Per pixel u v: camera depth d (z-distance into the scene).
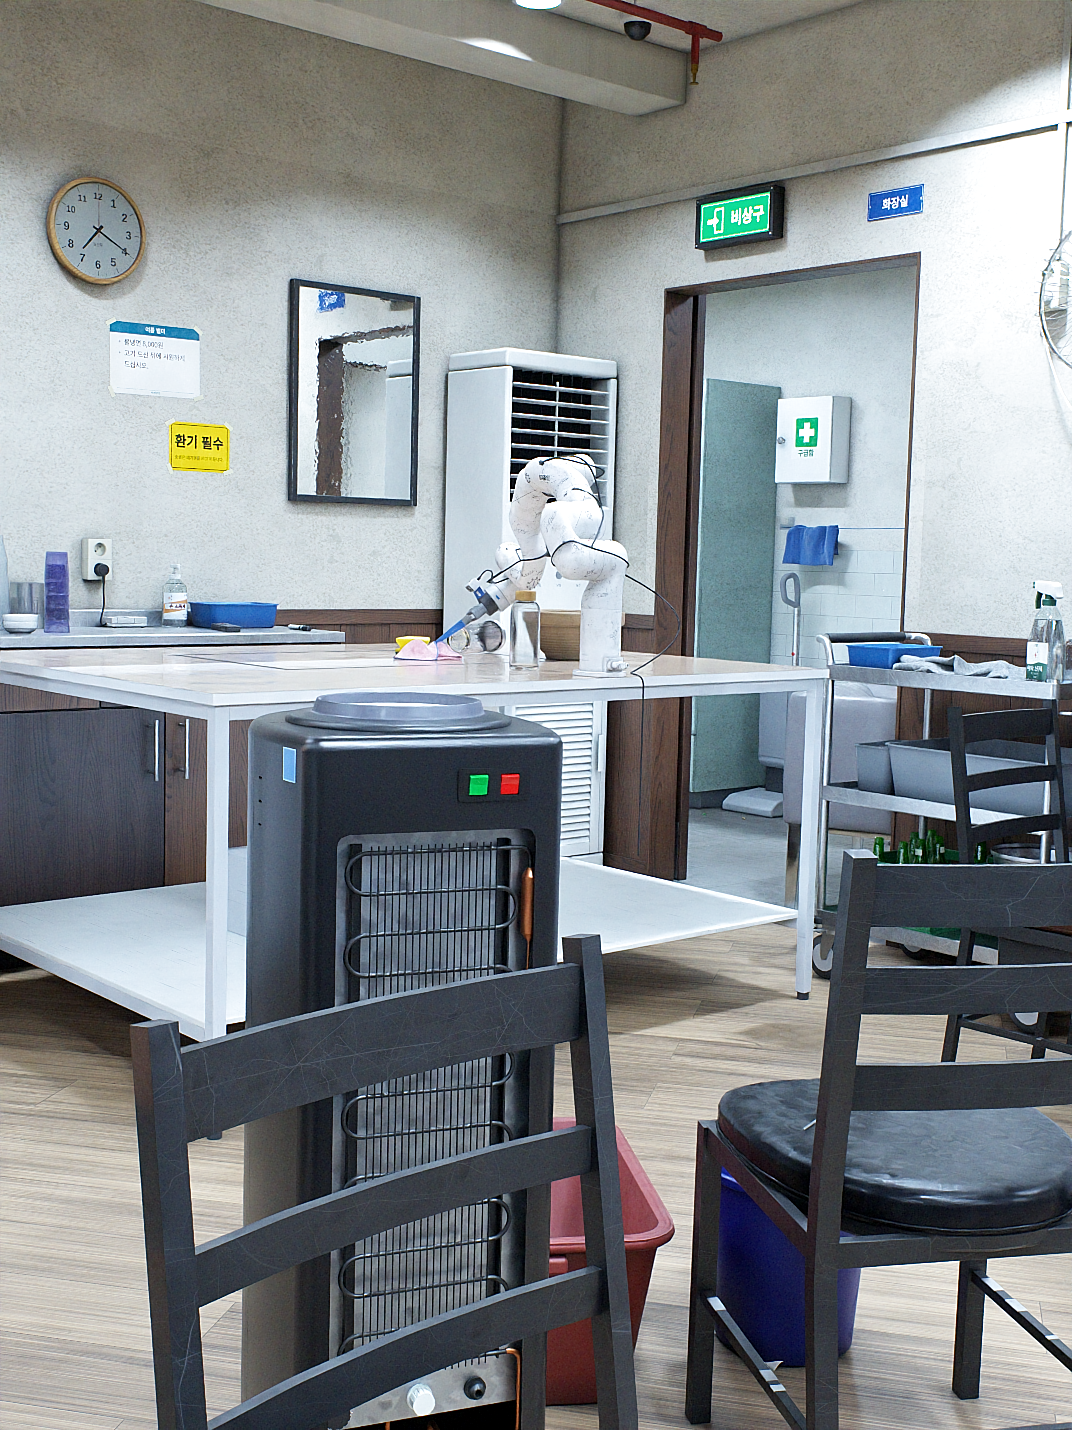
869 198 5.025
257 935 1.781
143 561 5.121
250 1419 1.103
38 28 4.773
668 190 5.656
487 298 5.892
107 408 5.003
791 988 4.550
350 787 1.674
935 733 4.927
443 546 5.859
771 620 7.960
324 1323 1.717
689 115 5.570
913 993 1.788
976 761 4.289
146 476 5.104
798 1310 2.404
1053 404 4.589
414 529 5.771
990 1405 2.330
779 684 4.257
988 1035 4.148
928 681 4.321
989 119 4.707
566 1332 2.268
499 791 1.730
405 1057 1.231
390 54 5.545
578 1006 1.333
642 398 5.789
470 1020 1.269
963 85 4.767
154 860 4.738
